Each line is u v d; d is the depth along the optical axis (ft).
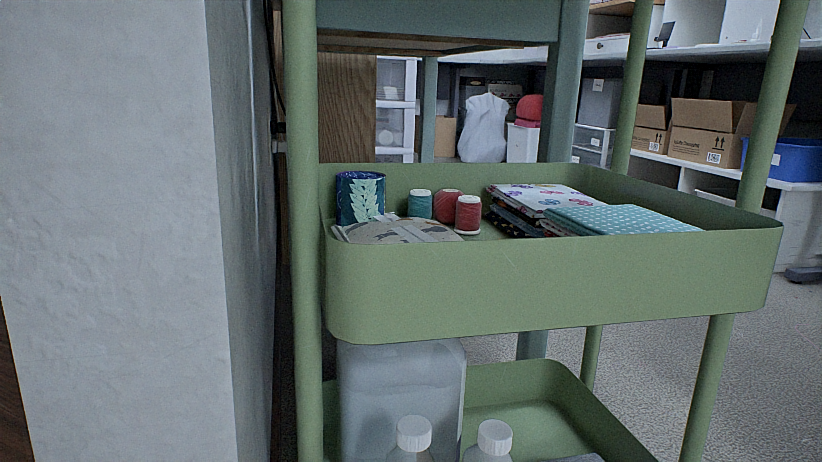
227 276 0.913
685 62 7.892
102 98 0.749
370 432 1.882
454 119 12.906
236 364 1.011
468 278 1.169
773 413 3.141
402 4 2.237
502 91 12.959
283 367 3.431
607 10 8.663
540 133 2.650
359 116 5.039
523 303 1.224
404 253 1.113
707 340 1.708
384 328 1.154
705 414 1.752
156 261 0.833
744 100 7.531
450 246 1.135
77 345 0.841
